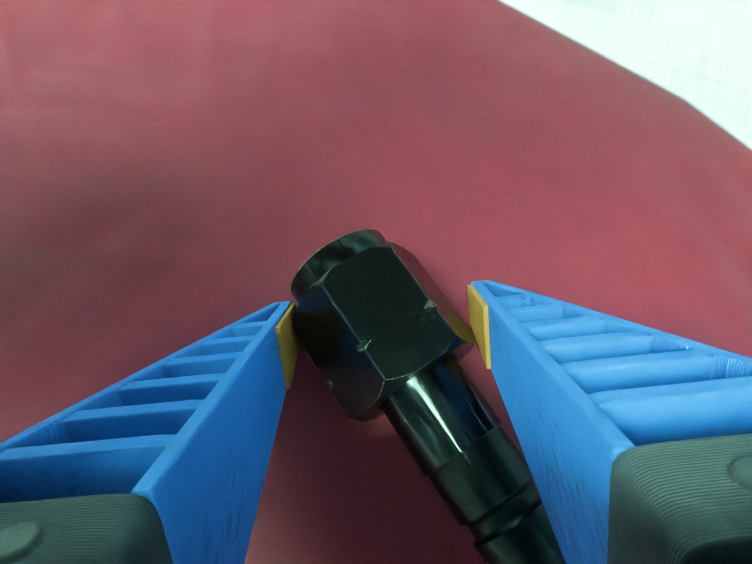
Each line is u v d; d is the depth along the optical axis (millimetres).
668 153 166
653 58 183
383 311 108
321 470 124
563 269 148
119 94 169
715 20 192
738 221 157
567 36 186
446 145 165
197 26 183
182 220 151
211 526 65
